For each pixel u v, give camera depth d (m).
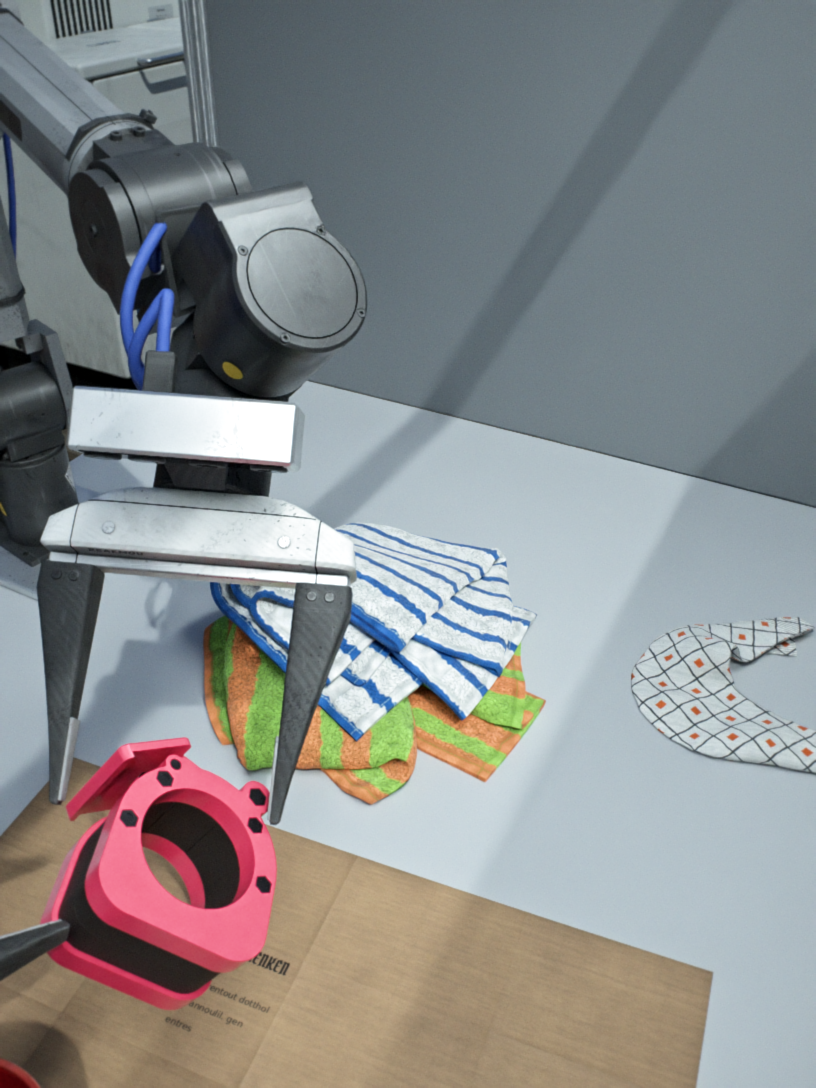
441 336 0.982
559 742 0.644
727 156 0.762
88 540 0.407
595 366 0.917
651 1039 0.473
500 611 0.712
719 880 0.554
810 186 0.744
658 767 0.626
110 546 0.407
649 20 0.736
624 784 0.614
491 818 0.592
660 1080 0.456
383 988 0.496
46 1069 0.459
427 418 1.023
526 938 0.520
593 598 0.772
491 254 0.907
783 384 0.837
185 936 0.334
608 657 0.714
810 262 0.774
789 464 0.873
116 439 0.366
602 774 0.621
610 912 0.538
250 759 0.613
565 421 0.964
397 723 0.623
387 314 0.999
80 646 0.403
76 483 0.915
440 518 0.866
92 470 0.935
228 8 0.901
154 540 0.407
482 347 0.966
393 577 0.680
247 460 0.366
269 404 0.366
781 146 0.739
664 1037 0.474
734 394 0.864
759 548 0.829
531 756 0.634
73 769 0.618
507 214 0.879
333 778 0.613
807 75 0.704
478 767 0.621
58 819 0.585
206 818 0.392
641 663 0.703
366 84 0.877
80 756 0.633
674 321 0.856
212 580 0.421
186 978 0.353
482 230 0.899
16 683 0.689
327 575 0.416
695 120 0.759
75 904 0.341
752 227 0.781
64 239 2.581
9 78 0.480
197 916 0.343
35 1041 0.470
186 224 0.426
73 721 0.396
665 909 0.539
